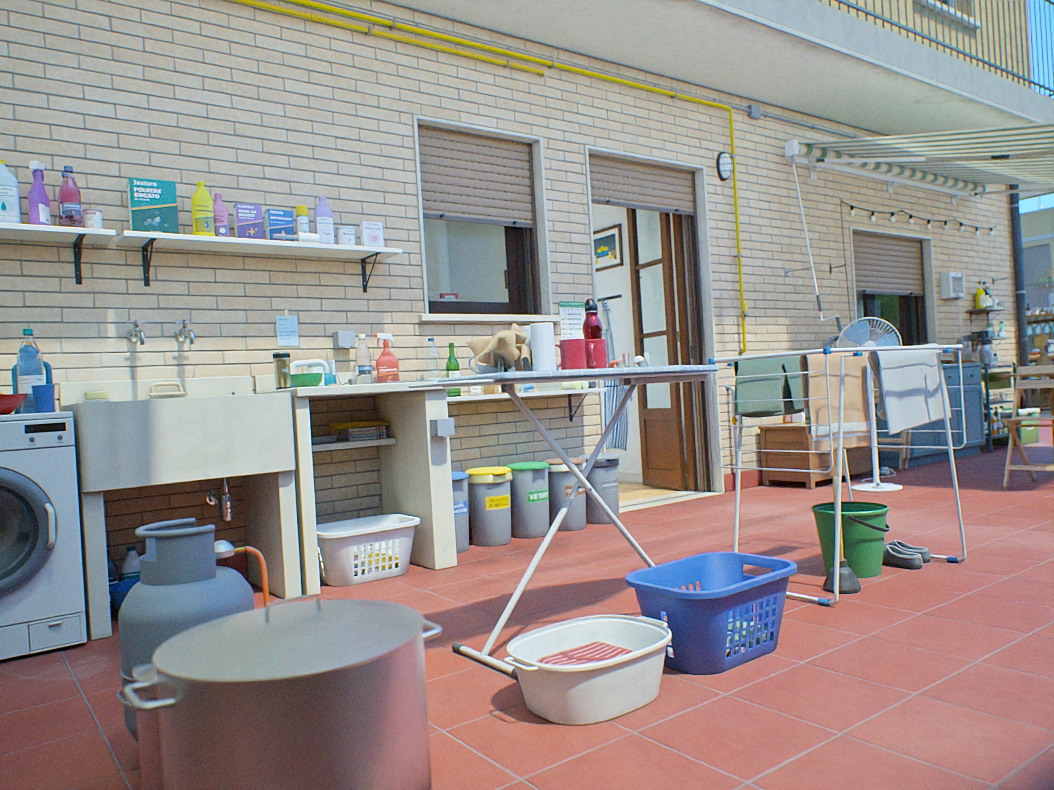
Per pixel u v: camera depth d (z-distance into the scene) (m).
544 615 2.902
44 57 3.368
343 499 4.096
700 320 5.882
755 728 1.856
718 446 5.813
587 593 3.178
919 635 2.436
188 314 3.674
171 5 3.678
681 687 2.134
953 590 2.904
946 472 6.197
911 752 1.693
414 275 4.379
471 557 4.027
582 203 5.115
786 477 5.881
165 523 1.958
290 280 3.964
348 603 1.313
